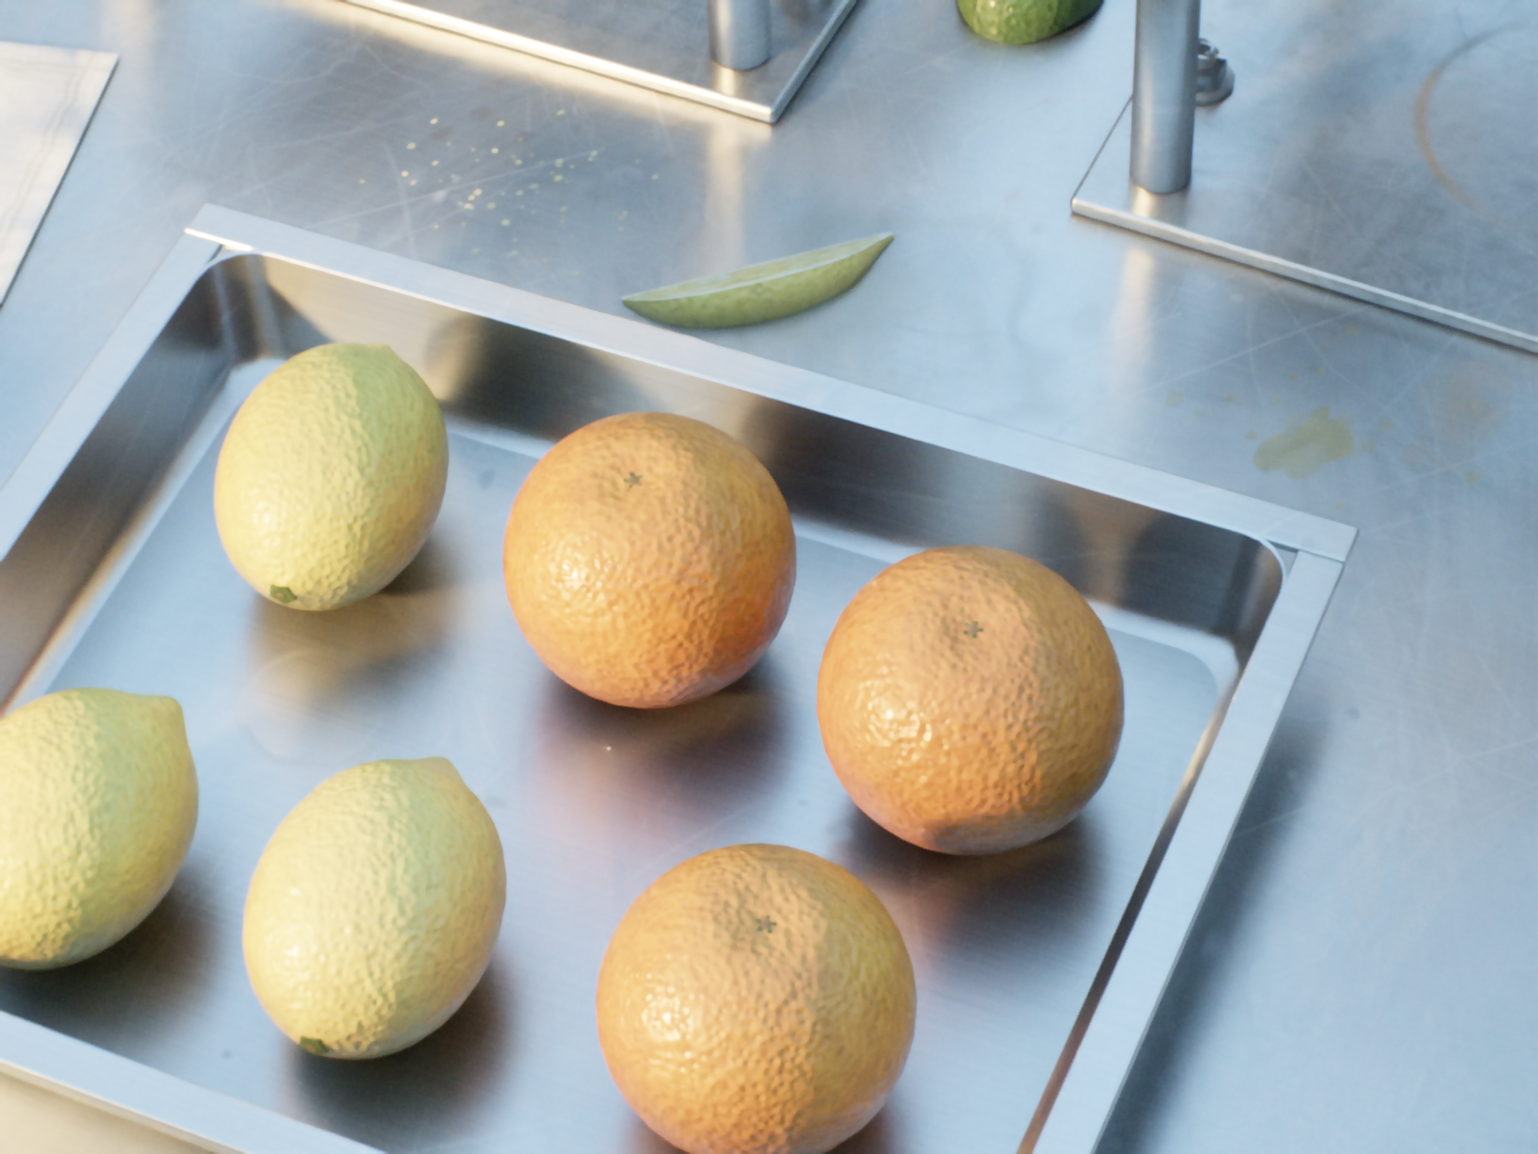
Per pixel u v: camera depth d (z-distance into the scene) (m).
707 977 0.877
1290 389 1.082
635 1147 0.928
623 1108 0.935
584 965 0.962
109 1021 0.954
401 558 1.014
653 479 0.971
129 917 0.943
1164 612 1.022
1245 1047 0.945
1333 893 0.973
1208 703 1.009
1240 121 1.142
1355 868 0.978
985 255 1.118
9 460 1.078
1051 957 0.960
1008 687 0.930
